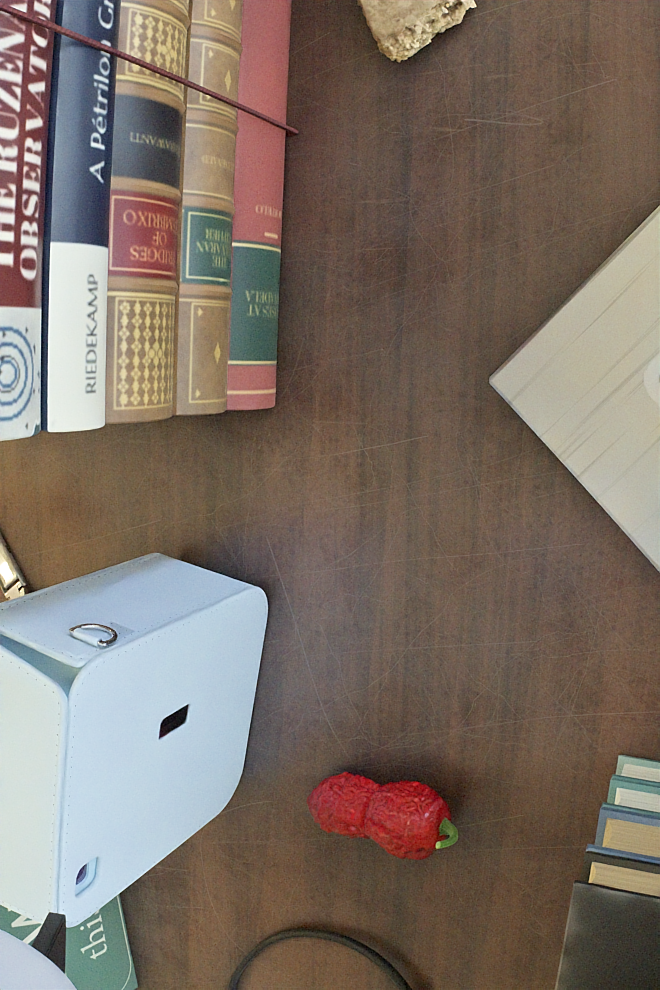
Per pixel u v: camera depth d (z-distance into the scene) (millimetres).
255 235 335
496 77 314
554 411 311
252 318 341
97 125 243
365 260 348
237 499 388
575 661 334
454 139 325
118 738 302
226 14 296
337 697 381
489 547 343
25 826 288
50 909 290
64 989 170
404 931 384
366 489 361
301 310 362
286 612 386
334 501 368
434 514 350
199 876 431
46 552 442
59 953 198
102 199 251
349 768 384
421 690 363
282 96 337
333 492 368
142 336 280
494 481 338
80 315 250
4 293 222
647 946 237
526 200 317
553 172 311
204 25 290
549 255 317
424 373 344
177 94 279
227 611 354
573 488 325
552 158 310
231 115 309
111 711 294
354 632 373
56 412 250
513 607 342
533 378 313
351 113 341
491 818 358
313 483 371
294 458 373
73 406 253
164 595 343
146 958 458
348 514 366
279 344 369
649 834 276
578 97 303
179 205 300
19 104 215
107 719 293
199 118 296
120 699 298
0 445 446
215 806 390
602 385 303
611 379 301
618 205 303
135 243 272
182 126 295
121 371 277
